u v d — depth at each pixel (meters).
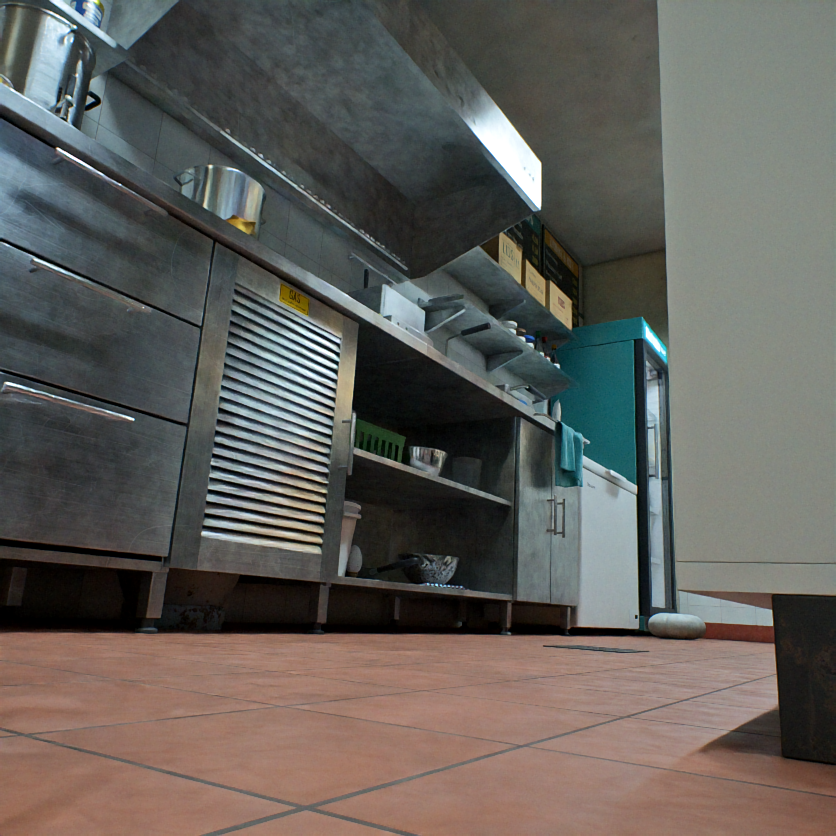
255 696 0.596
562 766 0.388
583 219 5.019
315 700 0.593
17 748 0.355
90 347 1.351
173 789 0.297
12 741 0.370
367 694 0.654
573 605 3.227
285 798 0.293
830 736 0.442
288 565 1.737
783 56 0.566
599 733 0.508
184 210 1.534
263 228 2.673
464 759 0.391
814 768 0.424
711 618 4.566
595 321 5.519
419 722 0.510
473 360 3.979
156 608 1.457
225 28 2.506
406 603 3.222
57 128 1.305
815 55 0.552
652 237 5.201
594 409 4.607
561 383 4.543
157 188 1.480
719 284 0.549
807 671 0.457
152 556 1.484
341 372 1.980
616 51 3.521
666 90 0.615
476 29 3.438
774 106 0.560
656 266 5.360
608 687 0.860
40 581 1.856
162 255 1.510
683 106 0.602
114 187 1.383
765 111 0.563
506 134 2.892
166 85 2.296
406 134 3.011
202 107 2.422
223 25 2.494
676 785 0.358
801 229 0.526
